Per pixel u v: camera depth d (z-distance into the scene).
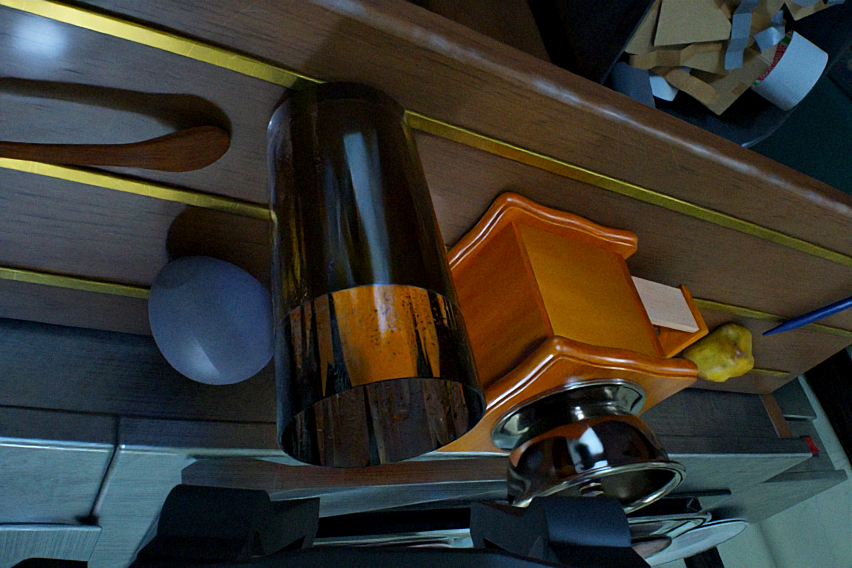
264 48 0.259
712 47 0.772
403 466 0.431
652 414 0.616
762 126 0.894
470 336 0.369
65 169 0.278
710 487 0.705
